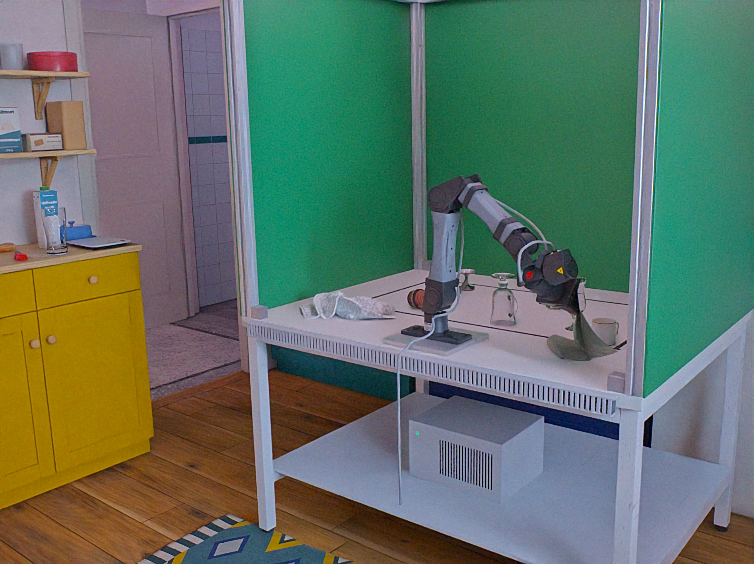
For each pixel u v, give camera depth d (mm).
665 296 1658
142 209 5014
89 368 2921
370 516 2648
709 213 1857
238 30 2228
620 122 2516
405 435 2745
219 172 5741
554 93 2641
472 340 2041
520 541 2036
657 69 1494
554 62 2622
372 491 2334
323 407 3673
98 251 2874
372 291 2713
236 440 3310
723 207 1951
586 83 2564
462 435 2278
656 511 2171
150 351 4644
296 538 2516
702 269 1861
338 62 2621
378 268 2920
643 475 2392
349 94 2683
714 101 1792
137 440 3117
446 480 2345
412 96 2961
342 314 2356
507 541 2038
